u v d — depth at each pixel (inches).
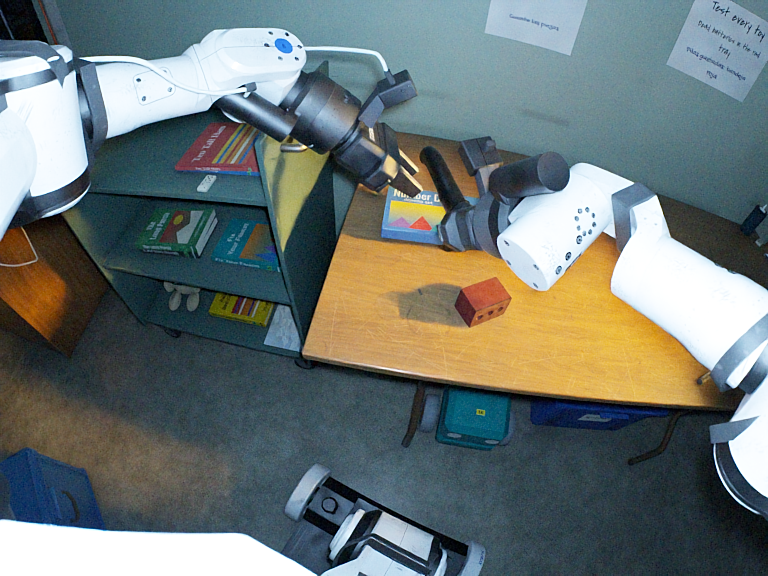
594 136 34.11
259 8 29.02
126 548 2.04
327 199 42.68
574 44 26.94
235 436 47.86
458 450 48.37
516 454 47.97
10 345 51.59
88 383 49.71
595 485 44.68
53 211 8.95
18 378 48.07
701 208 36.51
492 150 16.67
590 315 26.04
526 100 33.07
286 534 40.63
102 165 30.41
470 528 41.96
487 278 27.61
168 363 53.40
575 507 42.97
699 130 29.04
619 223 10.93
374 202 31.88
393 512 37.19
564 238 11.32
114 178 29.00
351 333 24.47
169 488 42.29
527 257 11.69
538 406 48.60
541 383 22.78
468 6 26.63
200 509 41.24
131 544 2.14
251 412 50.13
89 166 10.54
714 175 32.37
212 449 46.39
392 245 29.06
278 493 43.79
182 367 53.24
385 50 31.72
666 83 26.66
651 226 9.32
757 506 5.38
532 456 47.73
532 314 25.90
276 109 14.63
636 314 26.27
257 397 51.53
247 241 41.31
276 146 24.85
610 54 26.54
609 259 29.63
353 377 54.26
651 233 9.21
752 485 5.47
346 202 49.27
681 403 21.66
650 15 22.20
